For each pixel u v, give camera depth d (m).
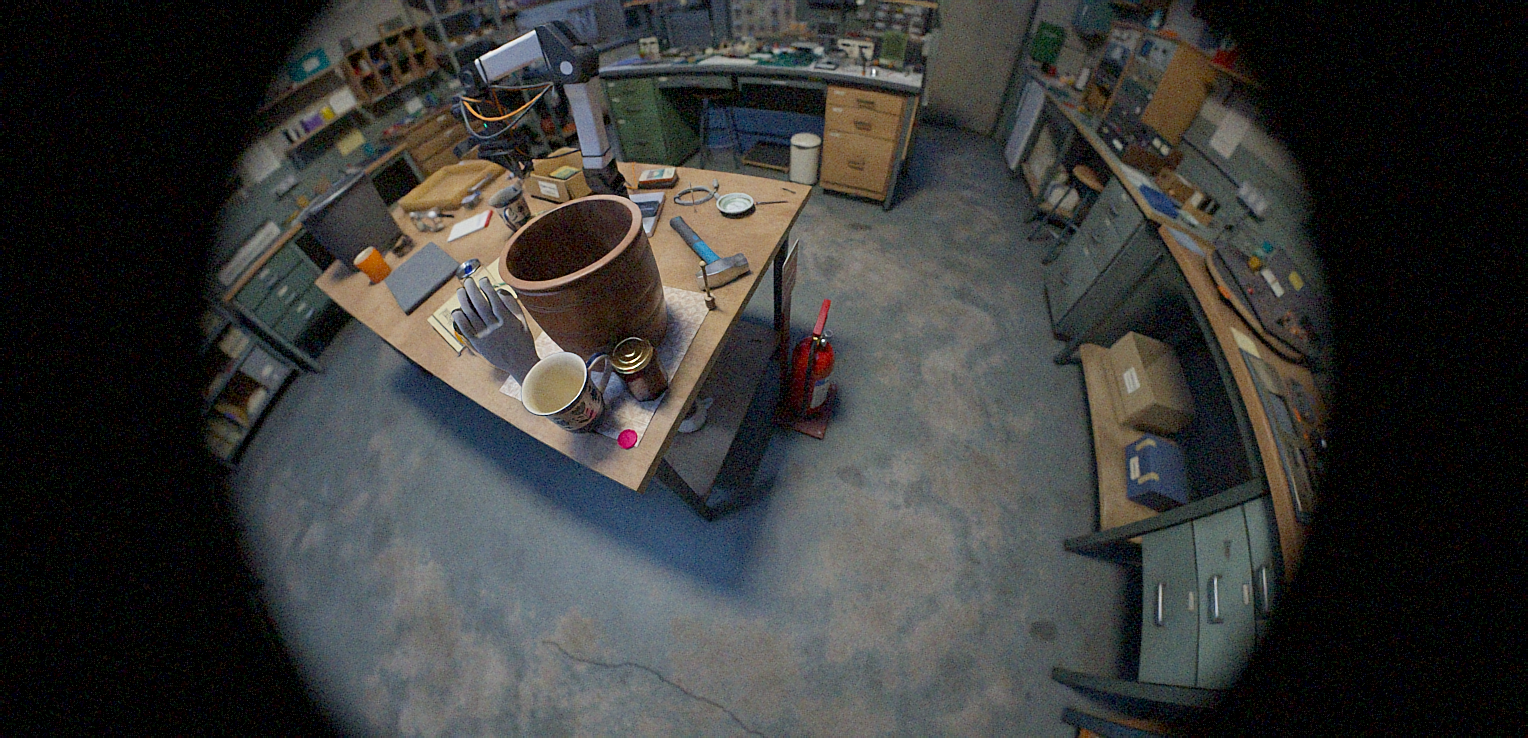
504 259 0.423
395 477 1.209
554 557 1.082
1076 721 0.652
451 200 0.954
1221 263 0.681
